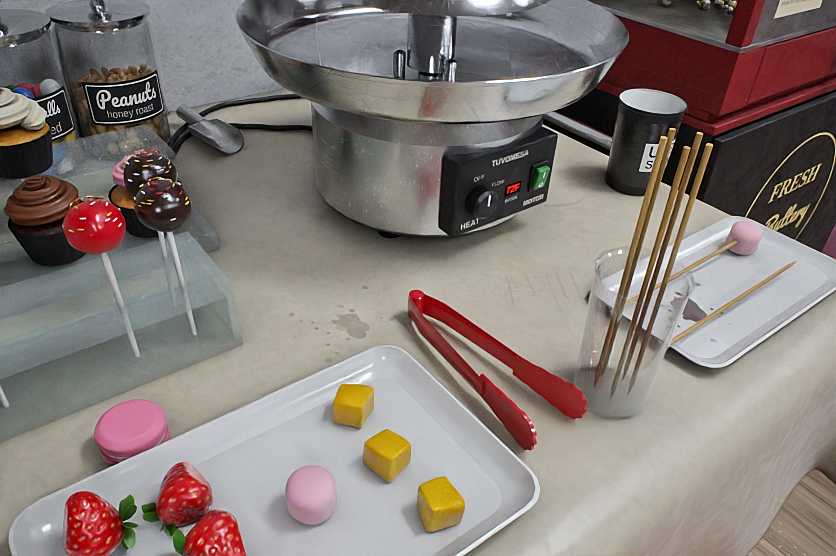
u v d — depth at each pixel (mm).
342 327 545
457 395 490
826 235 1291
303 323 547
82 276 585
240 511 401
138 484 410
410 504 410
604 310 579
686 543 508
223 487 414
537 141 610
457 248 647
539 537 400
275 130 846
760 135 885
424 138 571
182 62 869
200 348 518
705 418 483
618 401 492
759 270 634
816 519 1307
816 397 548
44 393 473
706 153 375
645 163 721
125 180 469
